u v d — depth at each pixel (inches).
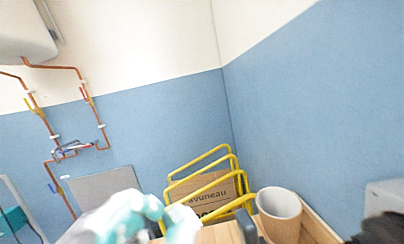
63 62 36.76
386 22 6.86
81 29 35.34
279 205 16.13
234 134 43.45
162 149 44.29
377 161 8.29
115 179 45.10
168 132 43.13
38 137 40.81
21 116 39.21
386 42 6.96
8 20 25.02
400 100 6.92
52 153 32.37
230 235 16.45
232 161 44.53
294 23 11.68
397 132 7.25
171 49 37.75
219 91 41.29
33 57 30.18
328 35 9.29
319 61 10.23
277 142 18.65
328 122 10.58
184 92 40.66
